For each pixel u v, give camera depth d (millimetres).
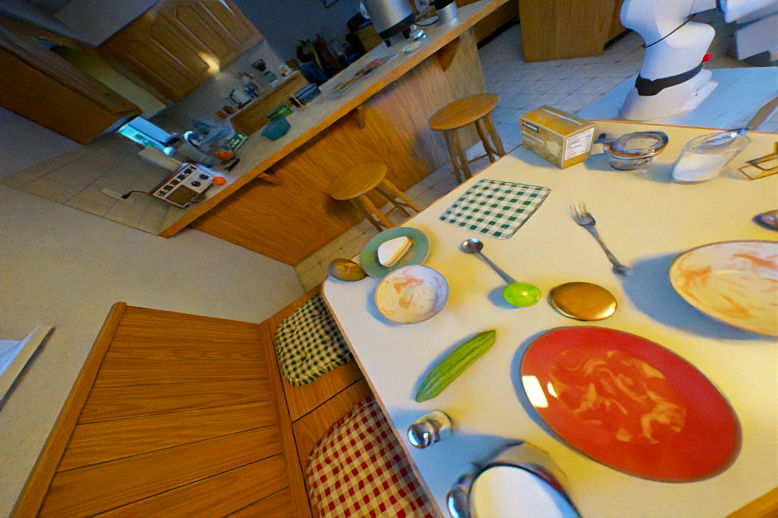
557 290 399
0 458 411
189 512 494
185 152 1529
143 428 552
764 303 292
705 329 308
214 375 768
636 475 254
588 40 1903
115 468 476
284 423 770
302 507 614
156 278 951
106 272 827
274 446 714
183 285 1016
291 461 692
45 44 1899
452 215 614
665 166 457
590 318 357
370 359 480
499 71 2536
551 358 350
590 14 1766
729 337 296
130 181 1389
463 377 392
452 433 355
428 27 1346
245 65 3397
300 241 1855
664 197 425
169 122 3248
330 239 1975
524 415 333
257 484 610
